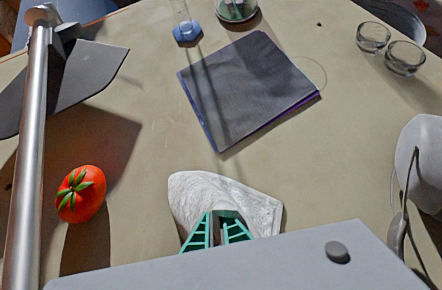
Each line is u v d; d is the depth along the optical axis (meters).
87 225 0.307
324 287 0.060
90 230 0.303
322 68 0.415
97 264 0.279
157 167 0.343
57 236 0.303
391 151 0.315
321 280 0.062
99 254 0.285
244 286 0.064
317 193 0.295
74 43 0.488
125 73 0.472
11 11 1.332
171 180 0.288
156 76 0.456
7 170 0.372
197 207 0.177
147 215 0.305
